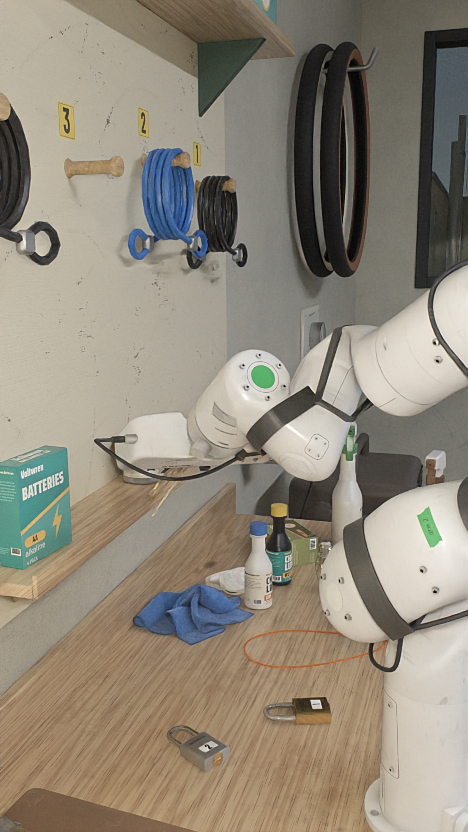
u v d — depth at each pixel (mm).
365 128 2619
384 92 3280
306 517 1946
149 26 1203
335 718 1007
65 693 1053
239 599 1317
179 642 1204
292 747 949
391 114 3289
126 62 1134
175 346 1377
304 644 1195
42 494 855
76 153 1009
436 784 773
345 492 1504
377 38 3246
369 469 2017
